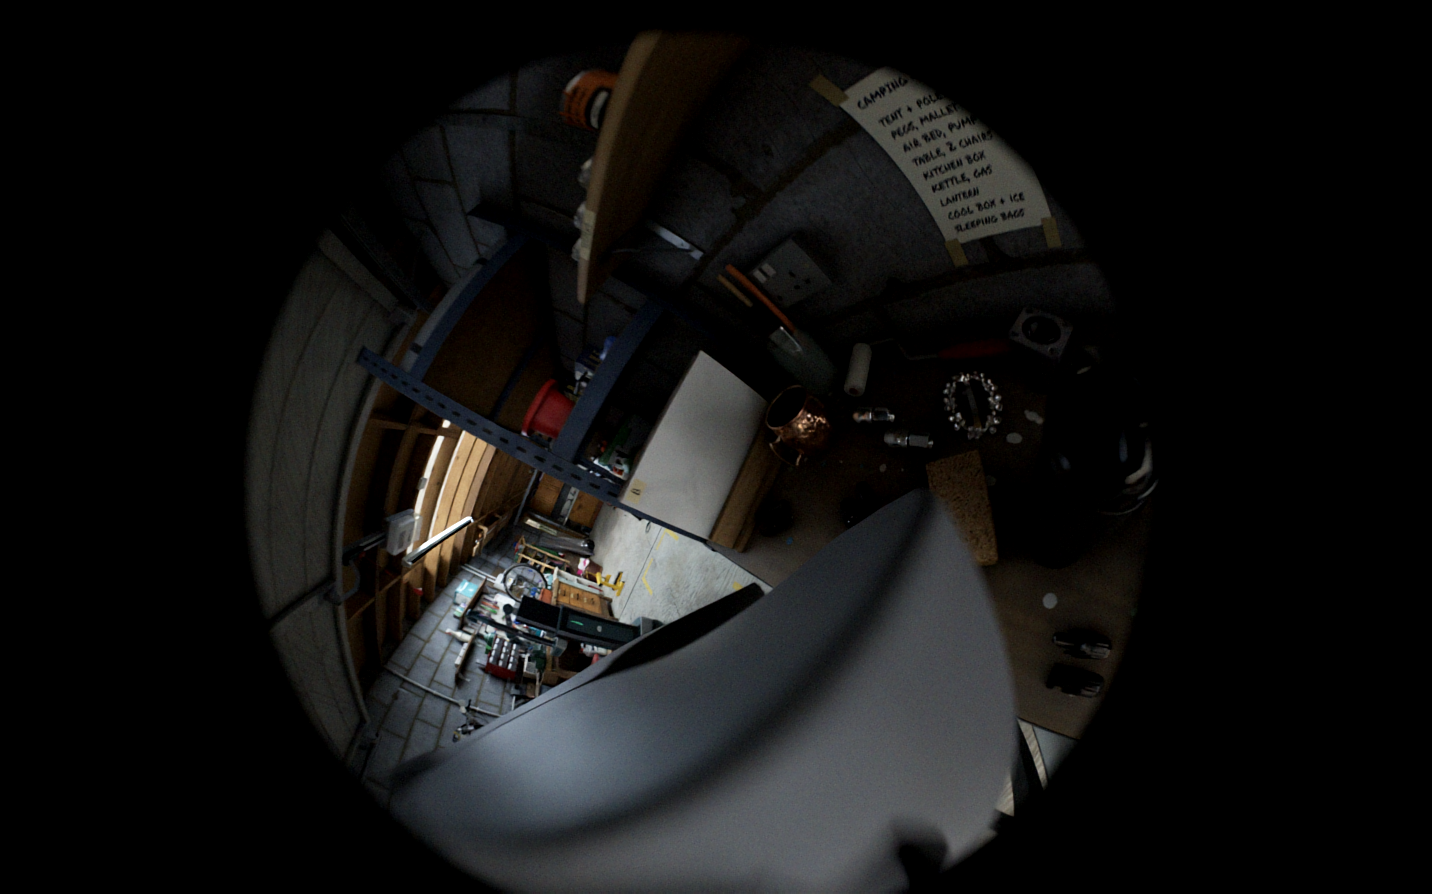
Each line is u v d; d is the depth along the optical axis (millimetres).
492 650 1692
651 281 441
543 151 129
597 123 66
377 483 755
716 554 1979
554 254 402
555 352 1040
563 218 290
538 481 7169
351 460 356
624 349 442
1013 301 109
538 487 7081
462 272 493
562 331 816
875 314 294
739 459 447
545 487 7186
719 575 1831
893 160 71
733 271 309
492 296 371
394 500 1008
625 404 1469
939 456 213
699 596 1902
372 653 614
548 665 1574
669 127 93
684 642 71
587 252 229
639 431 1731
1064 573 59
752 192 192
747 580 1581
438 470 1489
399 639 994
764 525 395
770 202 199
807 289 292
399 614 1030
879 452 289
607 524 5920
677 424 390
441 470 1504
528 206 251
